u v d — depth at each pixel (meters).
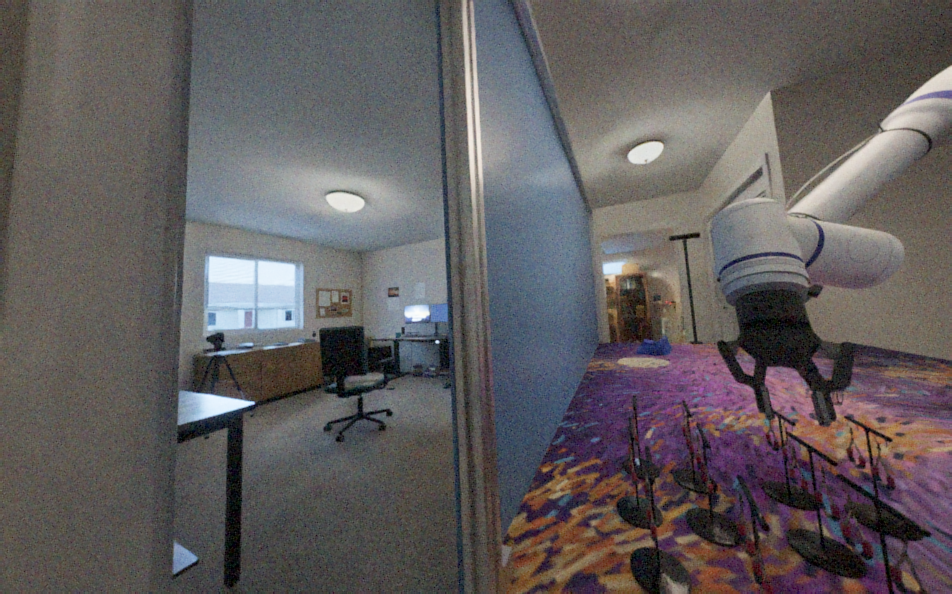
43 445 0.175
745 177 2.137
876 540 0.314
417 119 1.846
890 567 0.215
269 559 1.250
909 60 1.518
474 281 0.272
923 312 1.452
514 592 0.279
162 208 0.234
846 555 0.295
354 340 2.452
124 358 0.208
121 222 0.212
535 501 0.408
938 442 0.501
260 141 1.981
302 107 1.685
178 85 0.254
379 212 3.487
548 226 0.738
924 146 0.539
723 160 2.537
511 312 0.434
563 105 1.791
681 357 1.335
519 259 0.493
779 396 0.765
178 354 0.325
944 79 0.558
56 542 0.177
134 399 0.211
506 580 0.282
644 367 1.179
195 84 1.481
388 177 2.607
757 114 1.922
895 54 1.540
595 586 0.281
